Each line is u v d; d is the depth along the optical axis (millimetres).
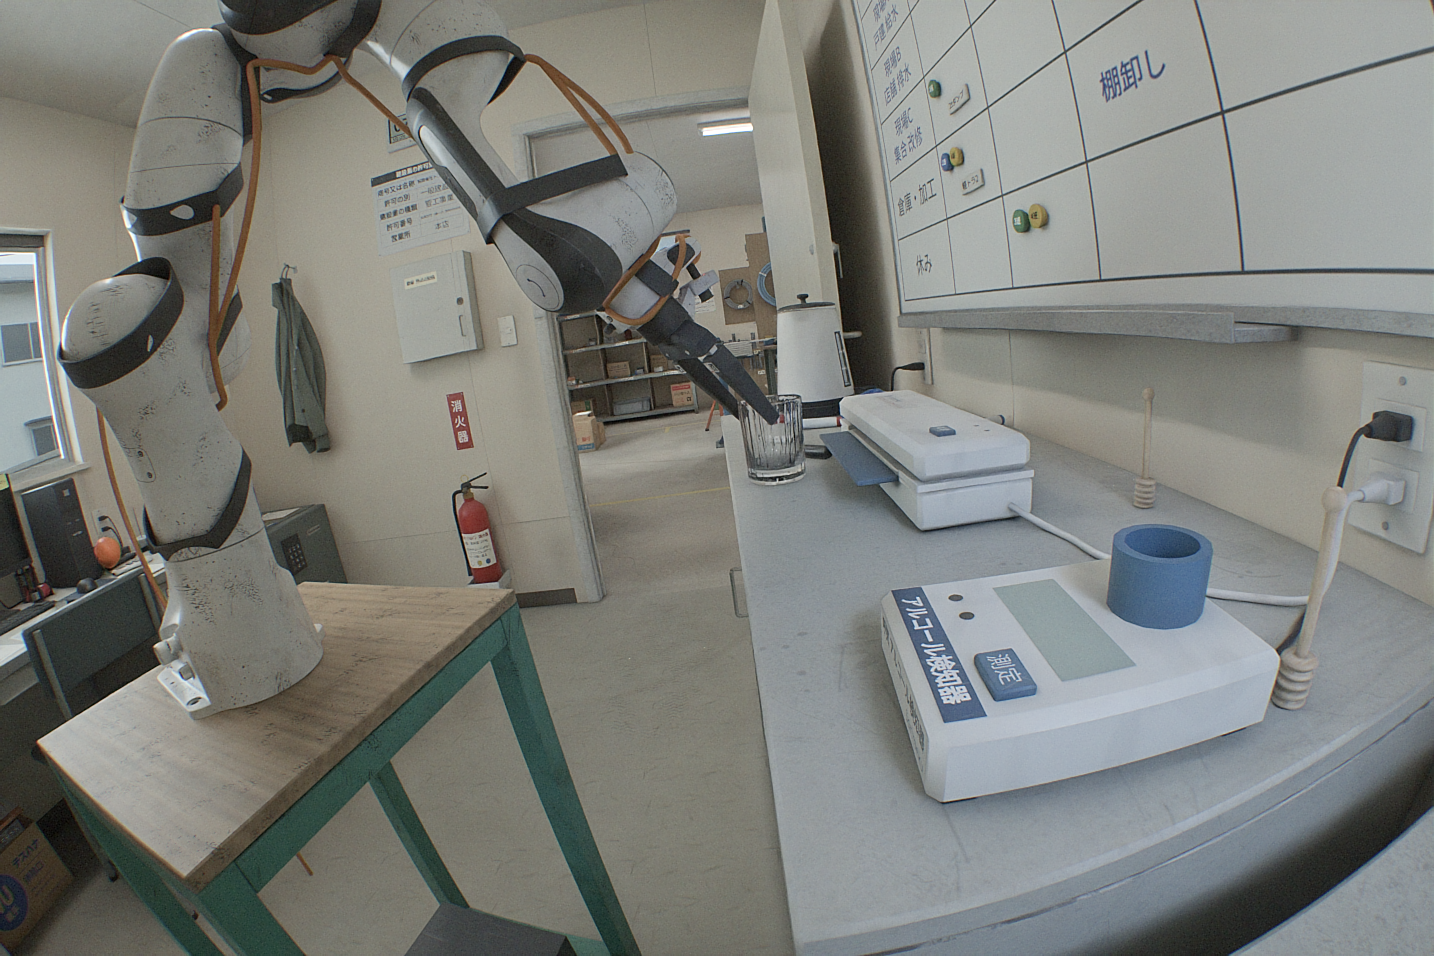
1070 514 482
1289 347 325
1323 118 224
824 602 403
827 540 516
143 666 1235
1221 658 187
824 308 1110
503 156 2080
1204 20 291
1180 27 319
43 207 1108
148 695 409
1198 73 323
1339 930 97
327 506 2410
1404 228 189
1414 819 186
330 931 885
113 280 281
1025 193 662
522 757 1525
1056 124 551
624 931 758
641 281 588
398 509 2422
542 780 660
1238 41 268
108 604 860
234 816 270
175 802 272
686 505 3800
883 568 442
